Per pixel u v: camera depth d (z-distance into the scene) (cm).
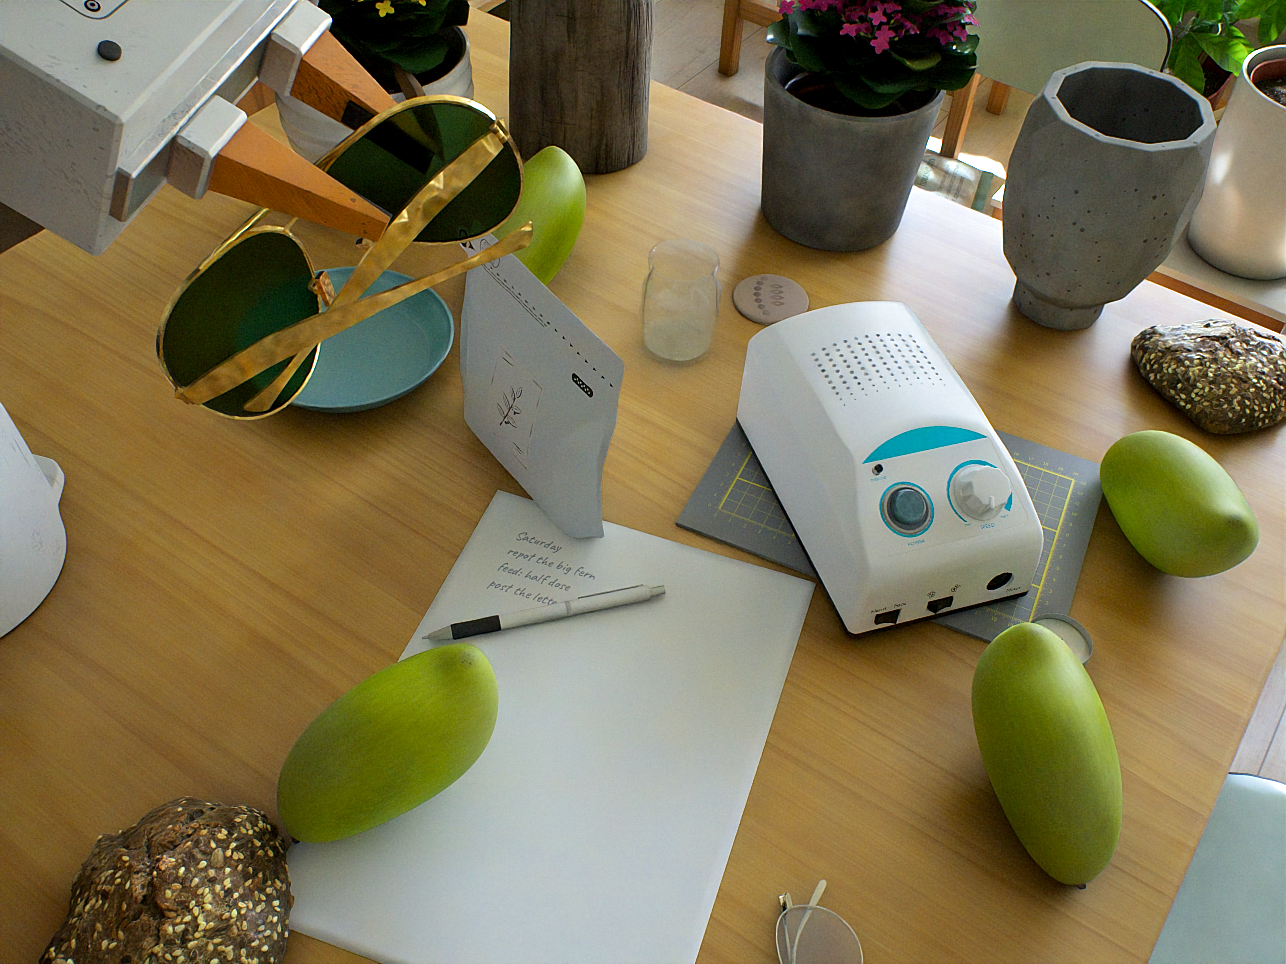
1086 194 81.6
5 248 212.1
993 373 89.4
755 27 277.2
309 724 67.4
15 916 59.6
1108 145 79.4
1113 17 122.8
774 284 94.3
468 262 39.9
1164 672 72.4
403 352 87.3
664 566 76.0
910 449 71.0
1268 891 94.4
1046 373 89.7
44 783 64.3
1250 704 71.2
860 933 61.0
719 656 71.6
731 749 67.6
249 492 78.4
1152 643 73.8
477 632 71.4
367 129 39.8
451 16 93.5
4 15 33.0
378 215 39.1
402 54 89.3
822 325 77.1
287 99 90.8
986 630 73.4
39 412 82.3
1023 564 72.2
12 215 218.4
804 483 74.0
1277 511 81.5
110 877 57.5
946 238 100.2
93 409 82.7
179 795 64.2
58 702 67.6
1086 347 91.9
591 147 102.0
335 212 38.8
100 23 34.3
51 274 91.9
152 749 65.9
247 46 38.9
